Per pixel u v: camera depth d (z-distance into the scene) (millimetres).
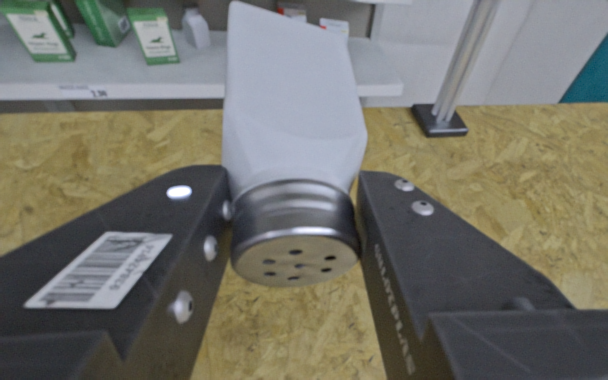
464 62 355
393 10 1061
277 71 105
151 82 756
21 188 269
